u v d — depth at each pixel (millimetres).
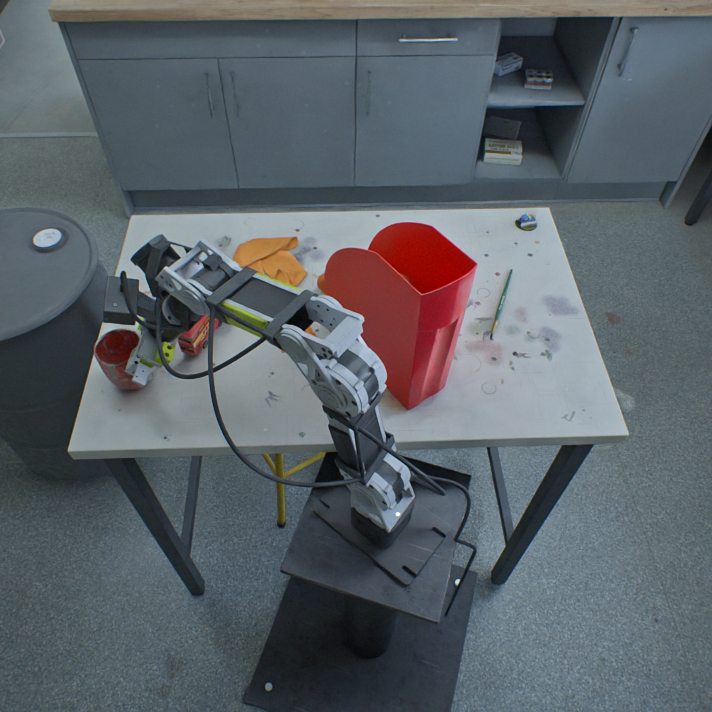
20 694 1609
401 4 2045
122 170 2544
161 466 2010
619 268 2579
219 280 850
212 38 2136
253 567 1814
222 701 1603
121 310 904
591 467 2019
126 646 1681
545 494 1308
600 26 2259
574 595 1772
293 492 1958
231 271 859
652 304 2457
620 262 2600
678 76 2309
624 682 1637
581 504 1941
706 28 2172
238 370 1134
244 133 2430
